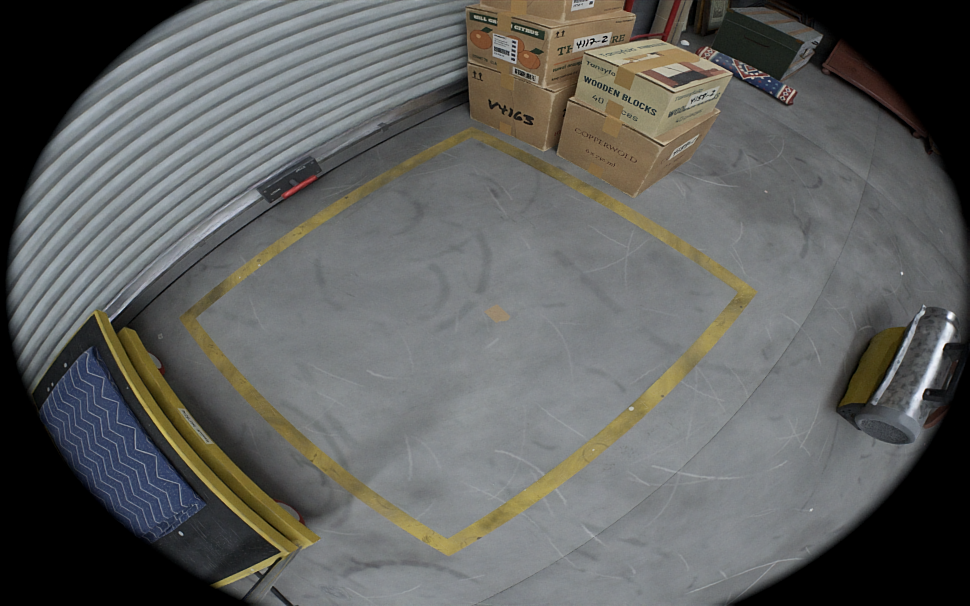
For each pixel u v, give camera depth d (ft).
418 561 2.452
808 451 2.764
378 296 3.466
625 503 2.690
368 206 3.867
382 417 3.028
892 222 3.948
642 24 5.337
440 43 3.326
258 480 2.727
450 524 2.631
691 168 4.125
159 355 3.187
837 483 2.552
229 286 3.505
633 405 3.059
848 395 2.833
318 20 2.187
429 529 2.604
